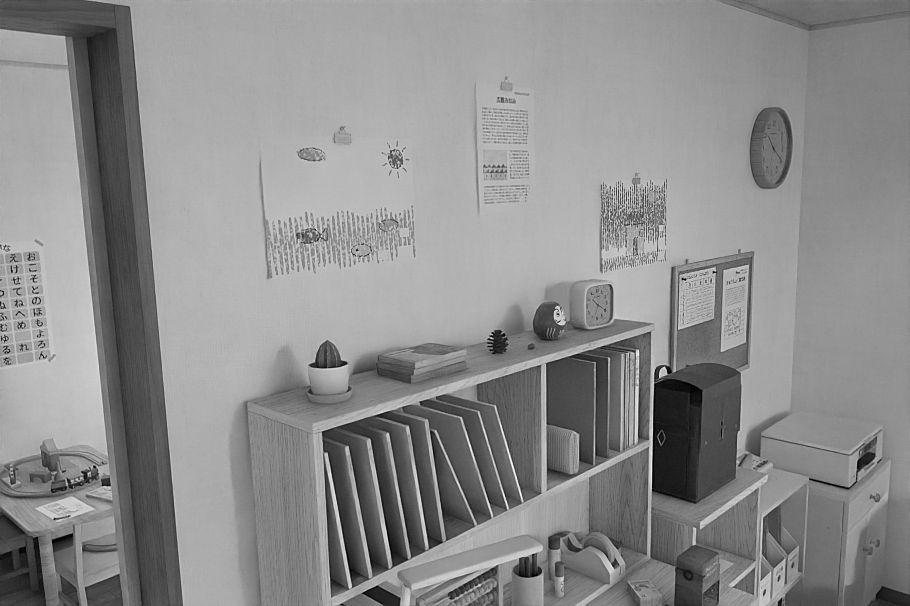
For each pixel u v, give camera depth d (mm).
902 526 3222
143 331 1283
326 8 1487
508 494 1747
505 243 1940
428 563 1366
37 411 3896
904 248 3077
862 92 3106
